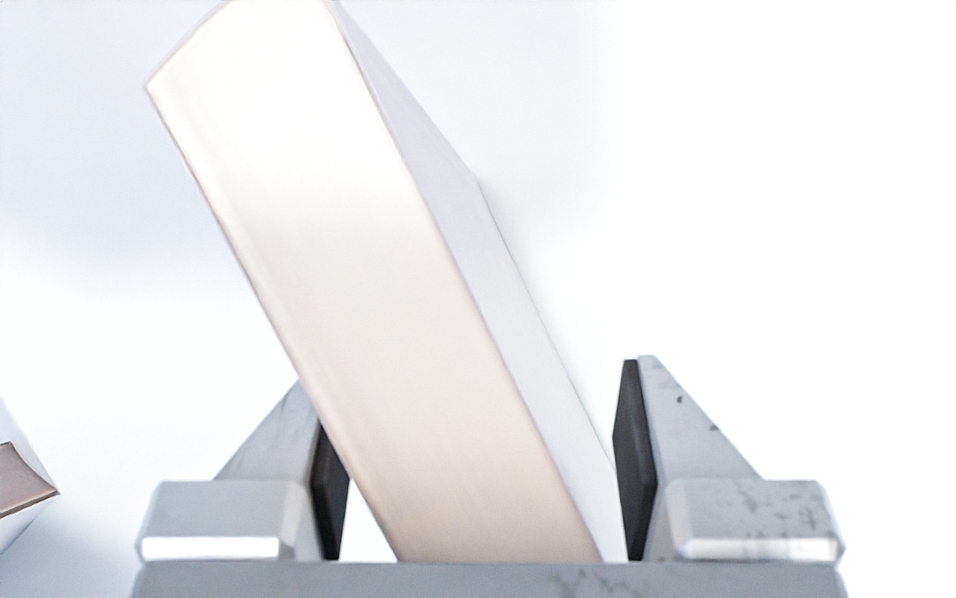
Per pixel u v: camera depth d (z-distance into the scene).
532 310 0.248
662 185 0.265
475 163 0.270
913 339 0.270
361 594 0.082
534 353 0.168
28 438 0.320
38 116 0.283
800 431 0.283
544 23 0.256
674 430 0.109
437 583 0.082
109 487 0.322
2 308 0.306
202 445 0.312
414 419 0.110
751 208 0.264
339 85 0.099
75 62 0.276
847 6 0.245
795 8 0.246
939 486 0.283
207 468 0.315
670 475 0.103
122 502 0.324
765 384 0.280
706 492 0.096
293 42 0.098
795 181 0.260
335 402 0.111
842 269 0.266
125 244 0.293
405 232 0.103
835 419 0.281
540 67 0.260
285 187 0.103
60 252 0.297
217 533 0.095
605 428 0.291
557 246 0.275
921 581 0.294
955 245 0.260
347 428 0.112
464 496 0.113
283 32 0.098
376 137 0.100
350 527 0.315
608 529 0.147
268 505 0.097
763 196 0.263
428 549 0.116
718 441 0.107
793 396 0.280
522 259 0.278
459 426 0.110
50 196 0.291
